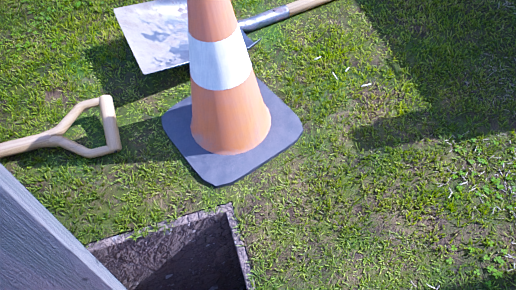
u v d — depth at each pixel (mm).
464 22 1262
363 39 1236
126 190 982
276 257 879
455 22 1257
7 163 1037
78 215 950
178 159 1025
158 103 1127
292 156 1017
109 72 1195
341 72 1167
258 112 980
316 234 904
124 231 921
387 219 917
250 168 988
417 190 954
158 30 1166
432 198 933
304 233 905
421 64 1172
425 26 1259
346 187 965
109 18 1324
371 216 923
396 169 986
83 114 1115
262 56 1213
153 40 1137
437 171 974
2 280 810
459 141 1024
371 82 1134
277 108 1084
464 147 1012
